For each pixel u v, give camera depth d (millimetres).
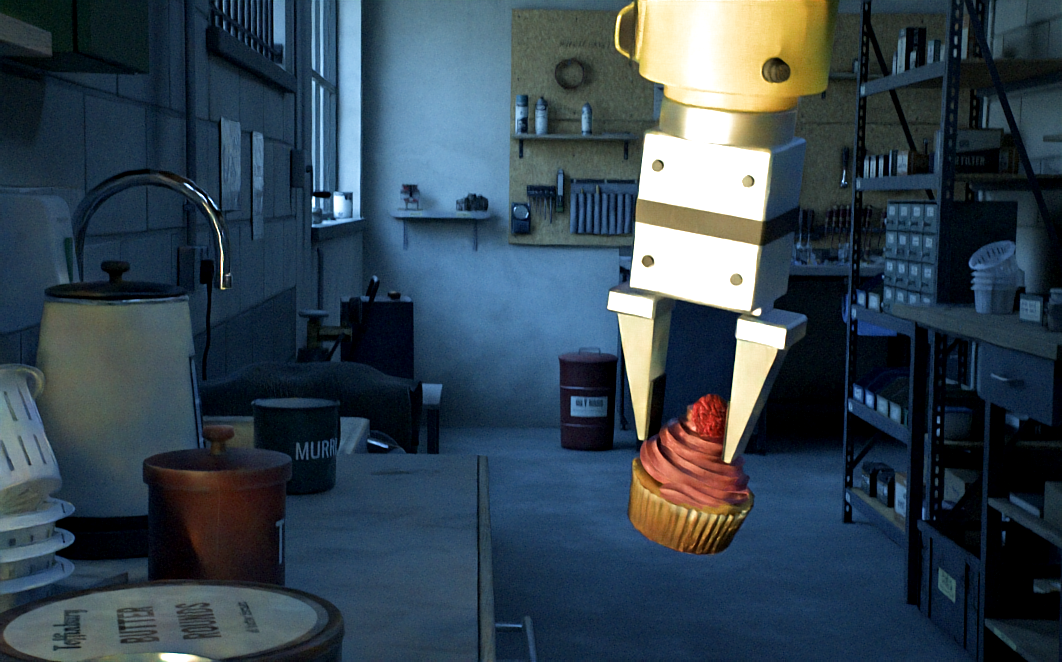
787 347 776
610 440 7773
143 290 1382
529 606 4794
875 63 8345
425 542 1424
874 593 5054
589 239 8379
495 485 6773
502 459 7444
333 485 1667
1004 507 4056
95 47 1940
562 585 5058
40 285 1921
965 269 5002
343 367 2822
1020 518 3941
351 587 1259
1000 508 4085
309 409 1628
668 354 7628
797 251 8003
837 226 8412
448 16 8294
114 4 2039
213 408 2735
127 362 1359
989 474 4177
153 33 2958
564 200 8357
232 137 3863
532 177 8342
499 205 8385
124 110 2720
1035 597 4304
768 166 748
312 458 1638
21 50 1422
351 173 8149
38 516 981
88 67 2144
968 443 5025
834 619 4730
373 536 1446
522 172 8338
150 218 2934
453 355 8445
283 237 4943
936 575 4686
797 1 722
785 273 798
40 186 2186
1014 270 4512
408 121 8334
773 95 732
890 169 5663
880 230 8399
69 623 871
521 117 8197
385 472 1775
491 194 8379
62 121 2321
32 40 1419
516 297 8429
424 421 8471
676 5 732
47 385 1372
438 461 1856
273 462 1151
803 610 4822
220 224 2137
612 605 4824
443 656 1076
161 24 3031
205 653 816
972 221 4990
